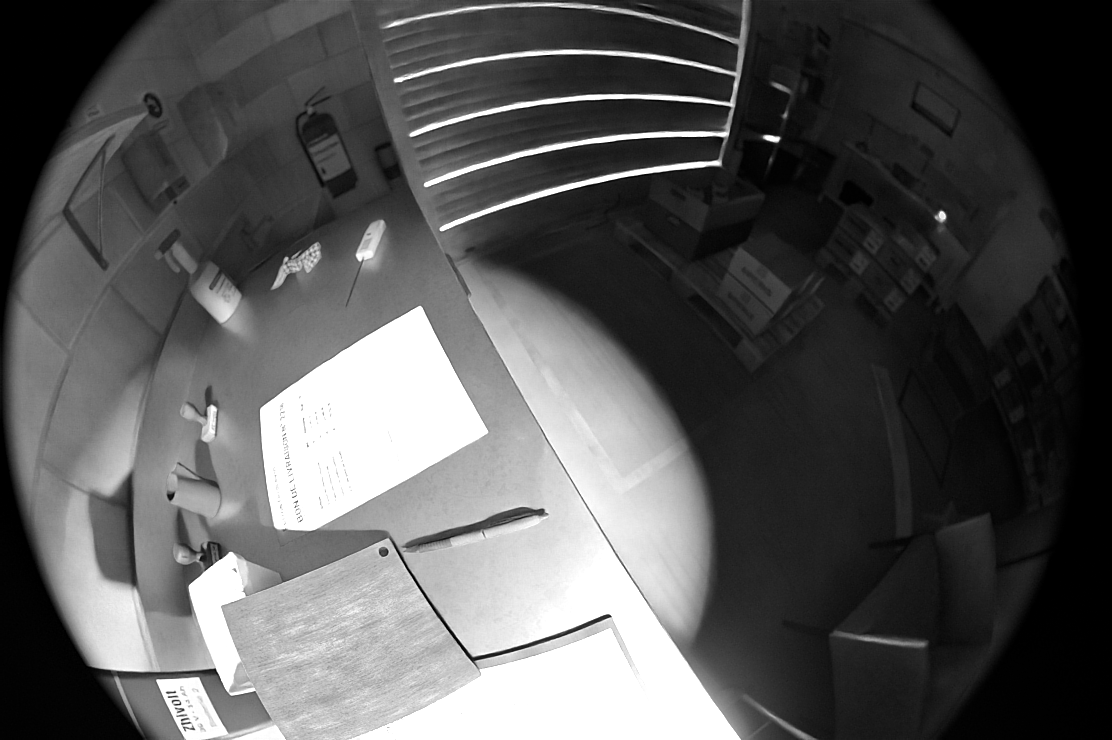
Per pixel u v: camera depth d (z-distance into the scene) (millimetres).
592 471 1132
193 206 420
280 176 885
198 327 431
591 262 1723
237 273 650
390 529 248
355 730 92
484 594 217
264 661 101
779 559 854
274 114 640
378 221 503
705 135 1697
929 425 953
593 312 1525
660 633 188
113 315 163
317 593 172
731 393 1248
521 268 1730
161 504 200
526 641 194
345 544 238
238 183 684
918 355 1227
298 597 161
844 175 2033
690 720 131
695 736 118
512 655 184
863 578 684
